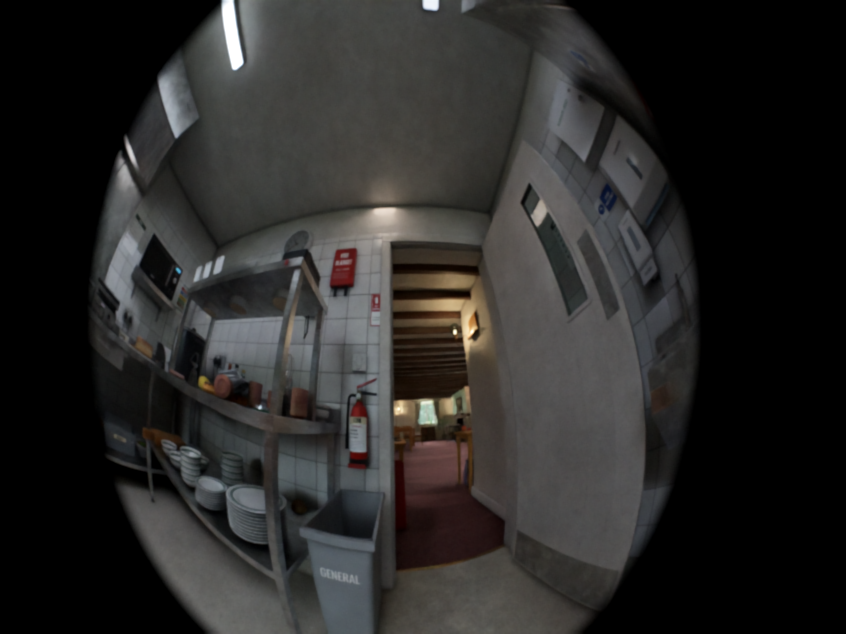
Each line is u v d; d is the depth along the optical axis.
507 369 1.105
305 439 0.914
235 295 0.688
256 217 1.490
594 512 0.195
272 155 1.037
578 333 0.489
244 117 0.664
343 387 1.031
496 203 1.434
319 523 0.470
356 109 0.904
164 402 0.681
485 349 1.877
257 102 0.624
